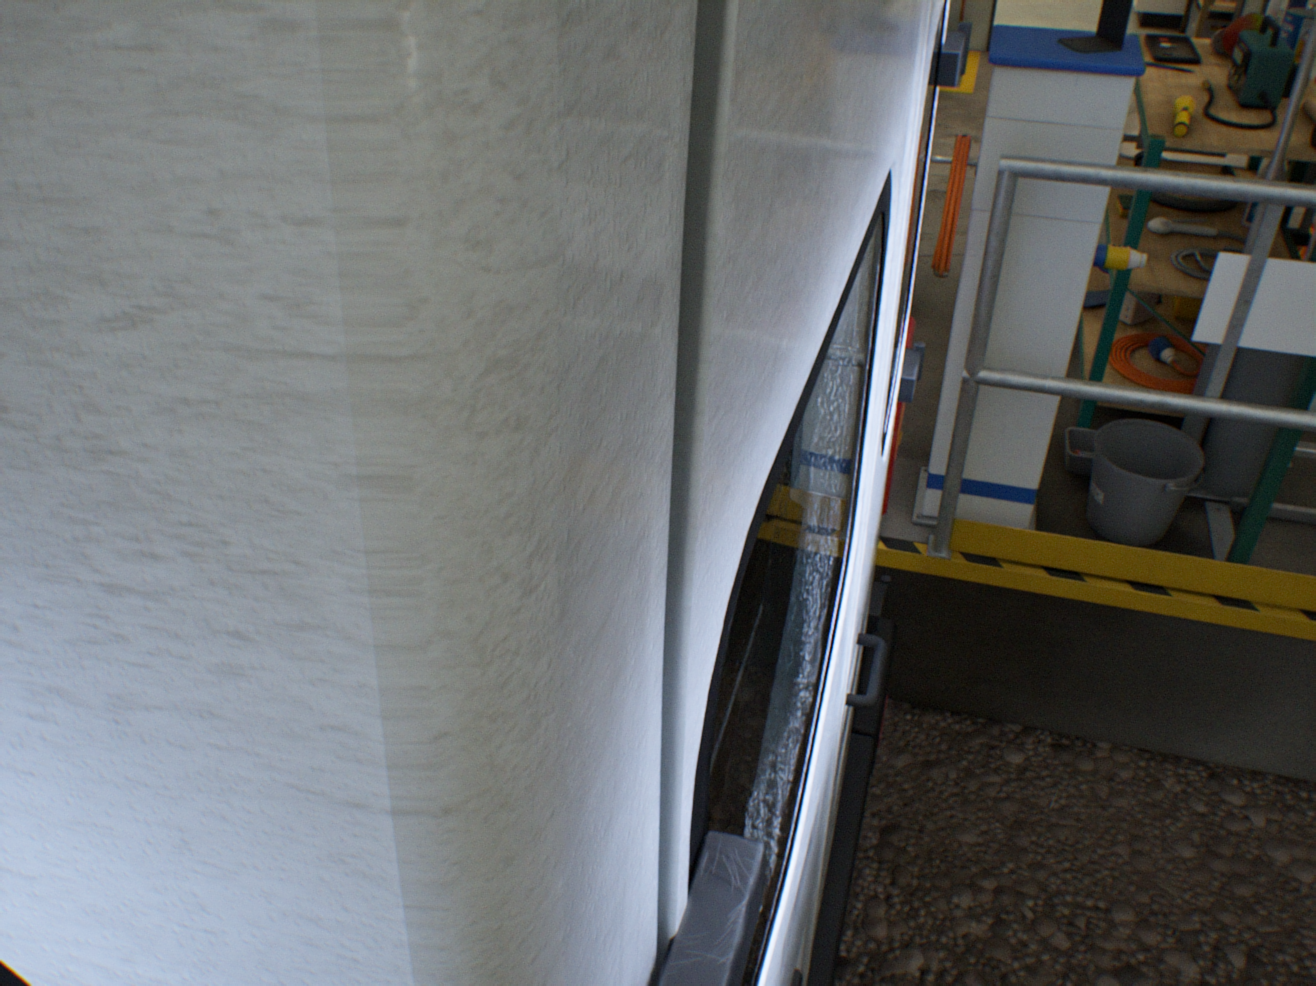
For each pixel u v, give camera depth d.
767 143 0.381
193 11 0.189
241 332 0.215
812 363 0.581
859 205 0.659
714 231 0.338
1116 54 2.061
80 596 0.262
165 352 0.223
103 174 0.208
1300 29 2.813
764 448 0.485
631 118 0.266
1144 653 2.689
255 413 0.223
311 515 0.230
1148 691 2.760
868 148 0.654
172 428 0.231
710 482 0.393
